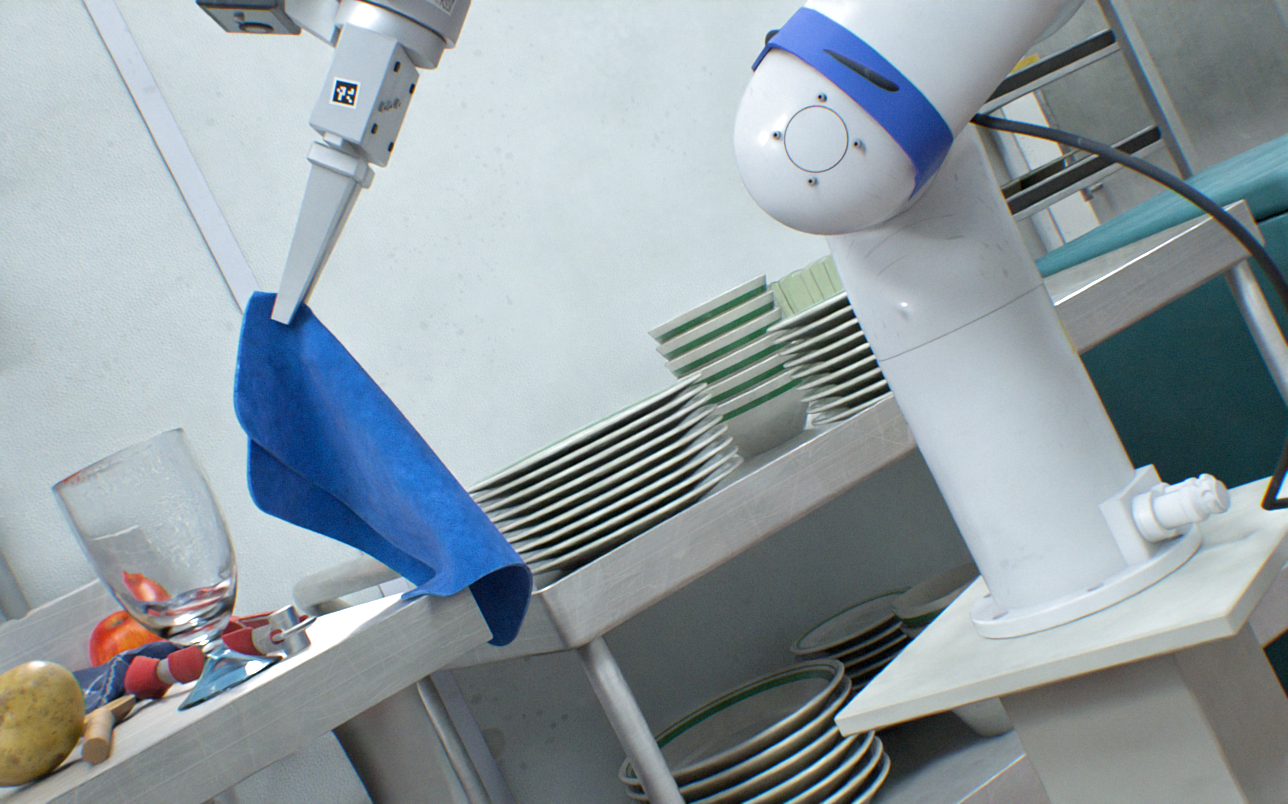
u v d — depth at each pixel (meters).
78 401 1.644
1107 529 0.840
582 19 1.969
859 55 0.752
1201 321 1.893
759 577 1.935
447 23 0.955
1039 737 0.873
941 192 0.857
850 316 1.516
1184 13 3.723
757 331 1.698
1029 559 0.848
